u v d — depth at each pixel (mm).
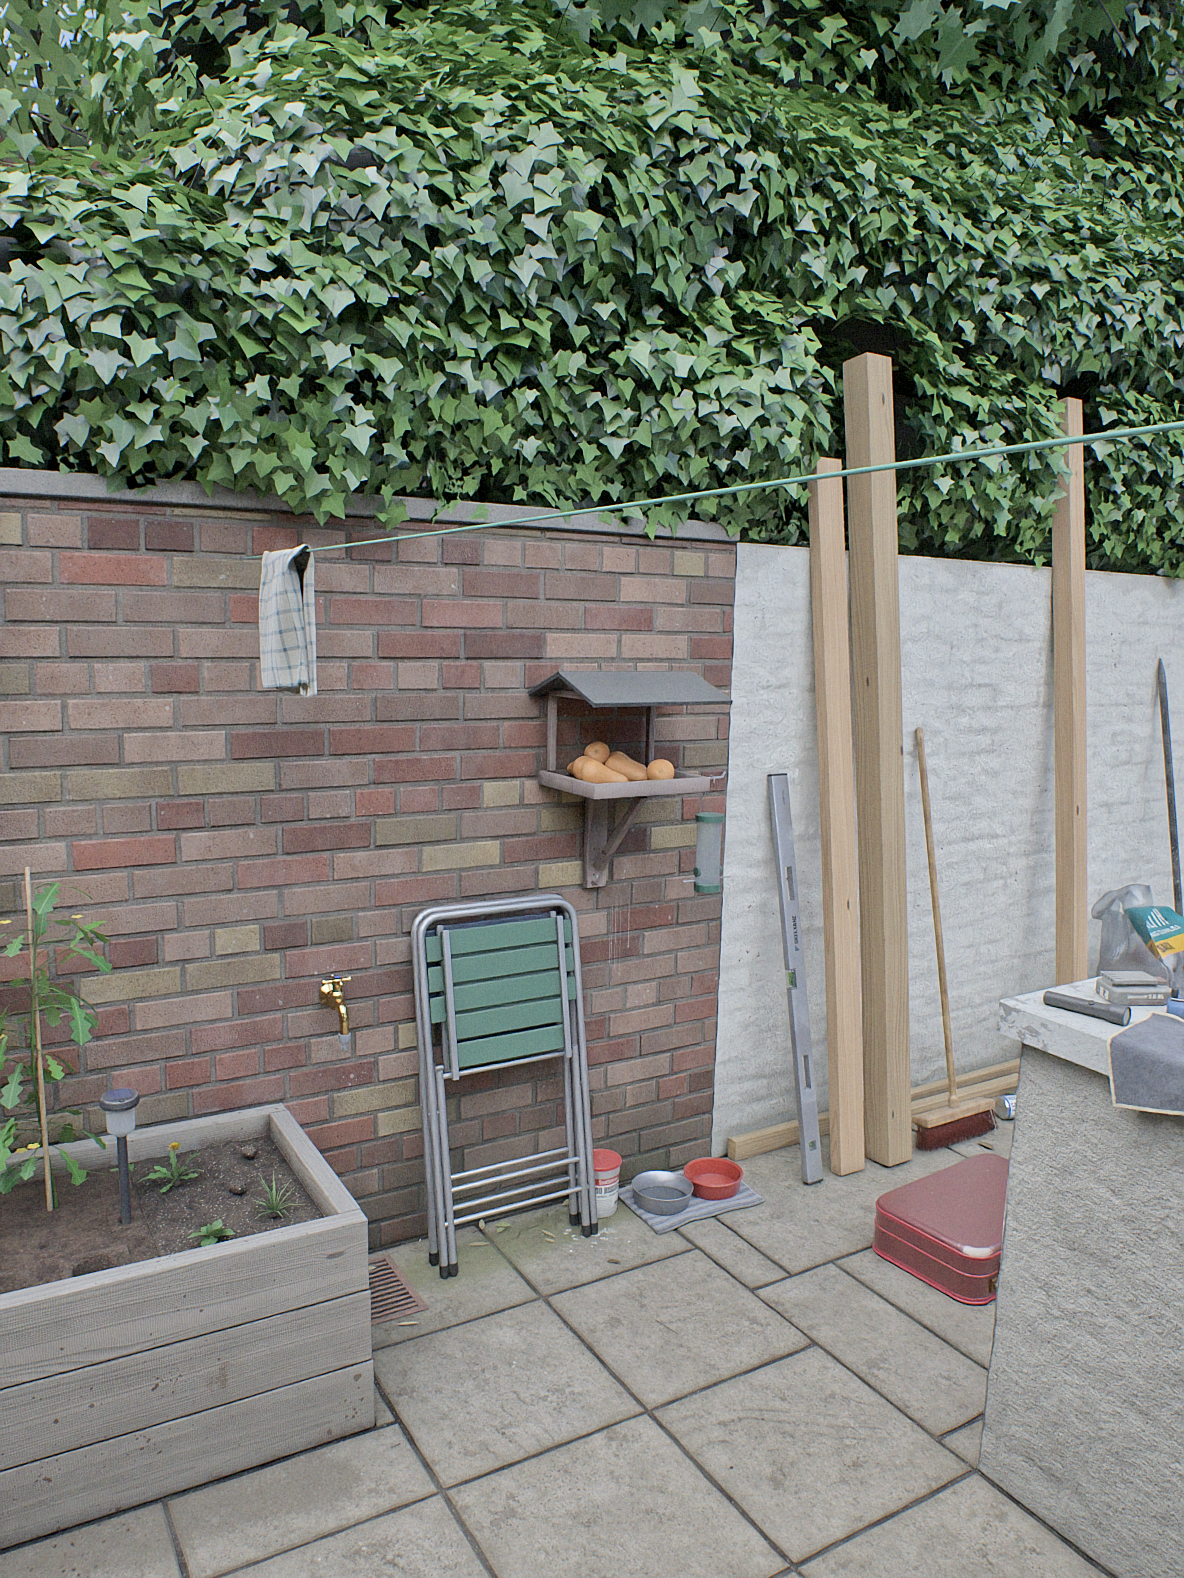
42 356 2121
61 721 2292
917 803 3620
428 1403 2277
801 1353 2465
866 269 3166
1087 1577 1857
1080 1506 1914
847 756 3257
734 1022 3351
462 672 2735
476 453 2656
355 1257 2125
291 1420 2105
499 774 2828
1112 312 3578
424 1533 1938
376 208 2255
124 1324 1914
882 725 3258
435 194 2476
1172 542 4521
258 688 2490
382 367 2308
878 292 3259
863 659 3286
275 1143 2543
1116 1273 1835
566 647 2874
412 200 2275
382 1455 2124
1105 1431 1862
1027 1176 1982
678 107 2671
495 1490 2045
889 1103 3316
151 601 2349
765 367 2926
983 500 3432
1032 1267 1983
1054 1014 1905
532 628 2819
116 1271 1923
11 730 2245
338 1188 2239
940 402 3349
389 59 2447
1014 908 3955
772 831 3267
